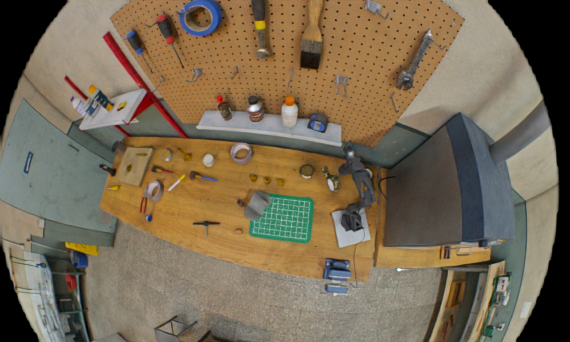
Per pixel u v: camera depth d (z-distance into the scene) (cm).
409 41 22.9
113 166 97.5
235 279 152.5
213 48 38.1
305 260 77.2
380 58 31.8
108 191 91.7
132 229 168.3
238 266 156.1
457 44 14.9
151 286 148.9
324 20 26.5
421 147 55.0
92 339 101.7
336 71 41.0
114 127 93.2
